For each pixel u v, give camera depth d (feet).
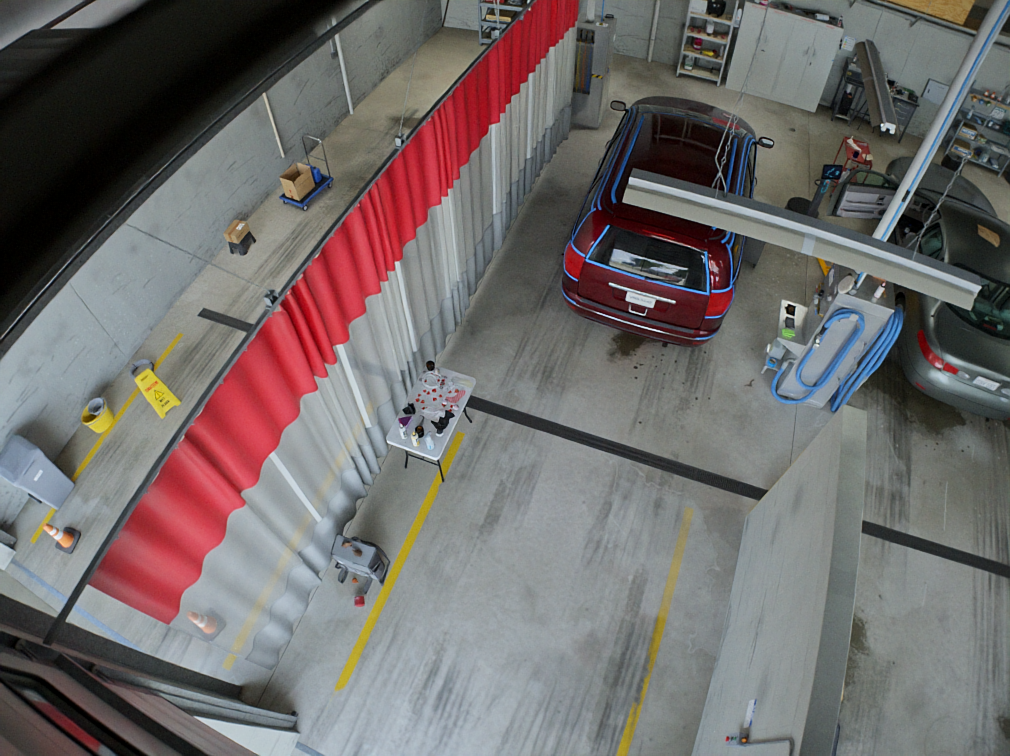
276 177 29.220
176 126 0.732
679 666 16.484
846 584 10.759
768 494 17.264
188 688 12.949
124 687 7.703
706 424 21.171
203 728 8.108
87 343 20.968
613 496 19.695
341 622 17.460
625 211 19.537
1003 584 17.001
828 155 30.952
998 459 19.792
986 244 20.101
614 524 19.133
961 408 19.759
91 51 0.645
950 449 20.168
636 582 18.013
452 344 23.454
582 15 28.289
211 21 0.812
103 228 8.096
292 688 16.294
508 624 17.393
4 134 0.569
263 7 0.904
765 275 25.396
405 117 32.994
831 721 9.296
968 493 19.077
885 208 25.399
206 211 25.247
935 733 14.575
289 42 0.864
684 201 12.105
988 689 15.106
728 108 33.518
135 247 21.956
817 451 14.036
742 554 17.914
